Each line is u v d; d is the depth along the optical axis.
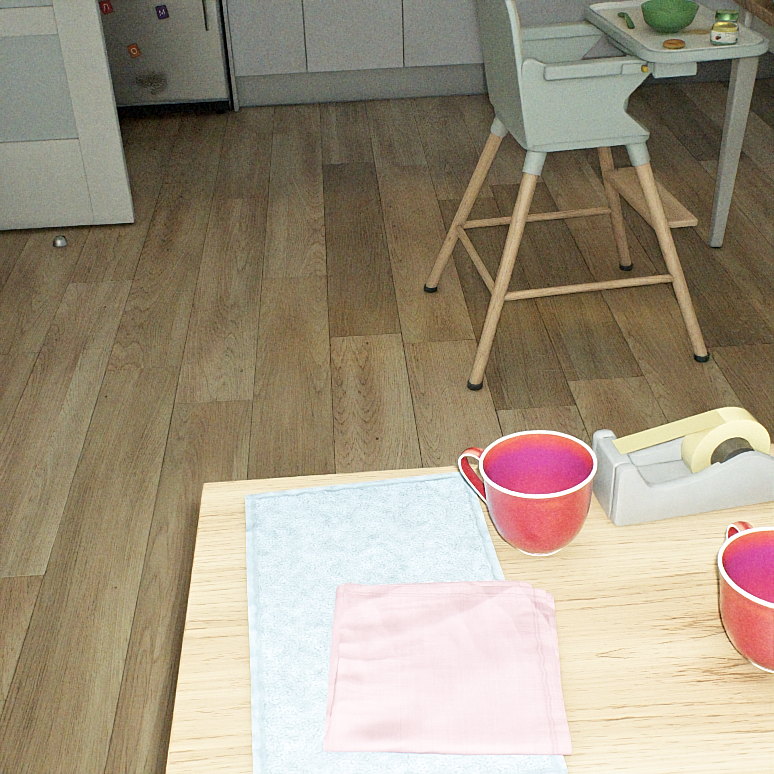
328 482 0.898
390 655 0.719
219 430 2.487
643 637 0.737
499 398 2.560
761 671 0.707
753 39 2.377
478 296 3.008
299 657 0.726
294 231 3.431
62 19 3.155
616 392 2.565
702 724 0.672
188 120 4.420
